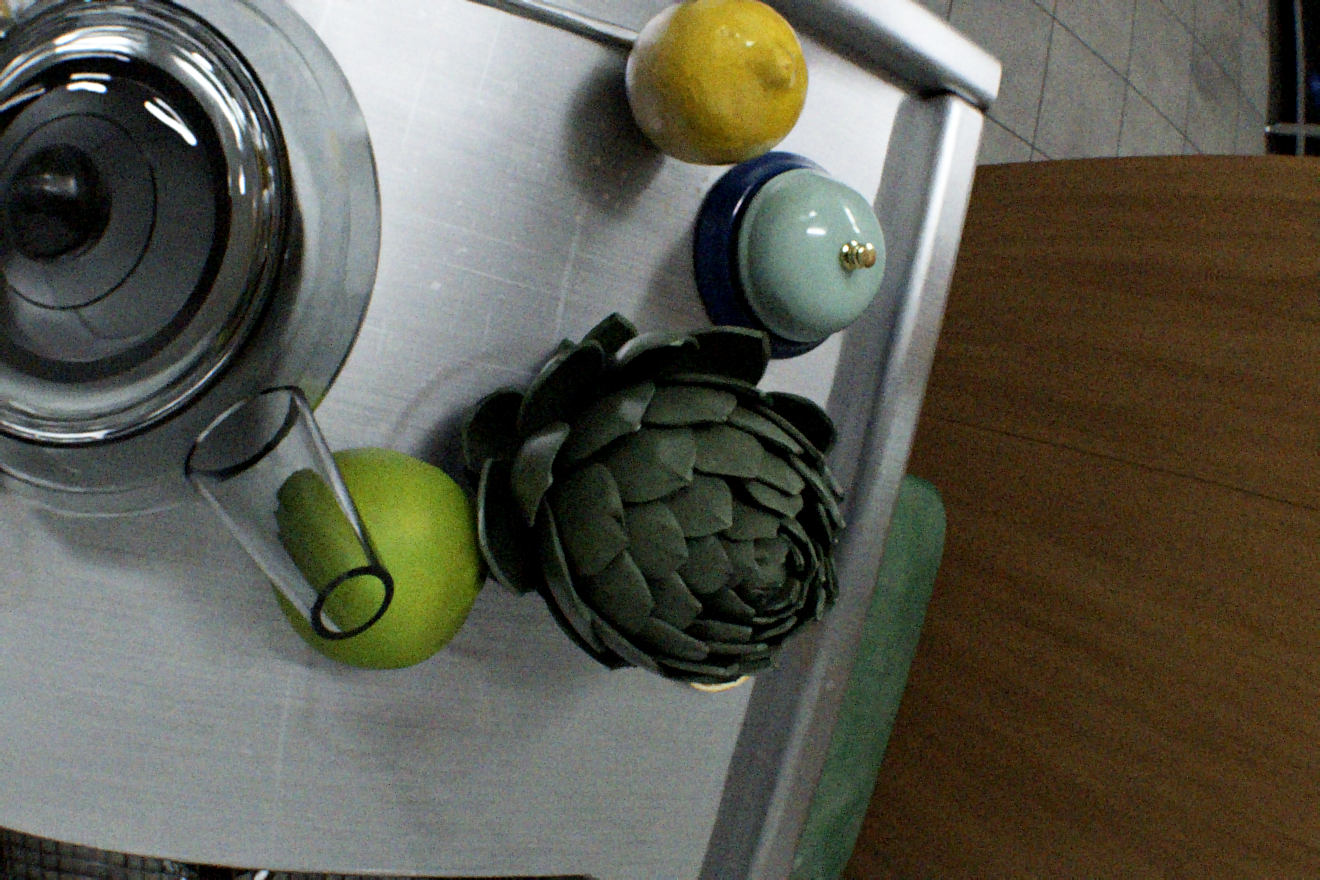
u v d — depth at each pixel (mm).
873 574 390
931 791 947
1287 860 572
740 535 232
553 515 260
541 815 355
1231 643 673
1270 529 657
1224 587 689
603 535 237
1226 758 653
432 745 326
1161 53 1851
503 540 285
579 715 355
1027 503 902
